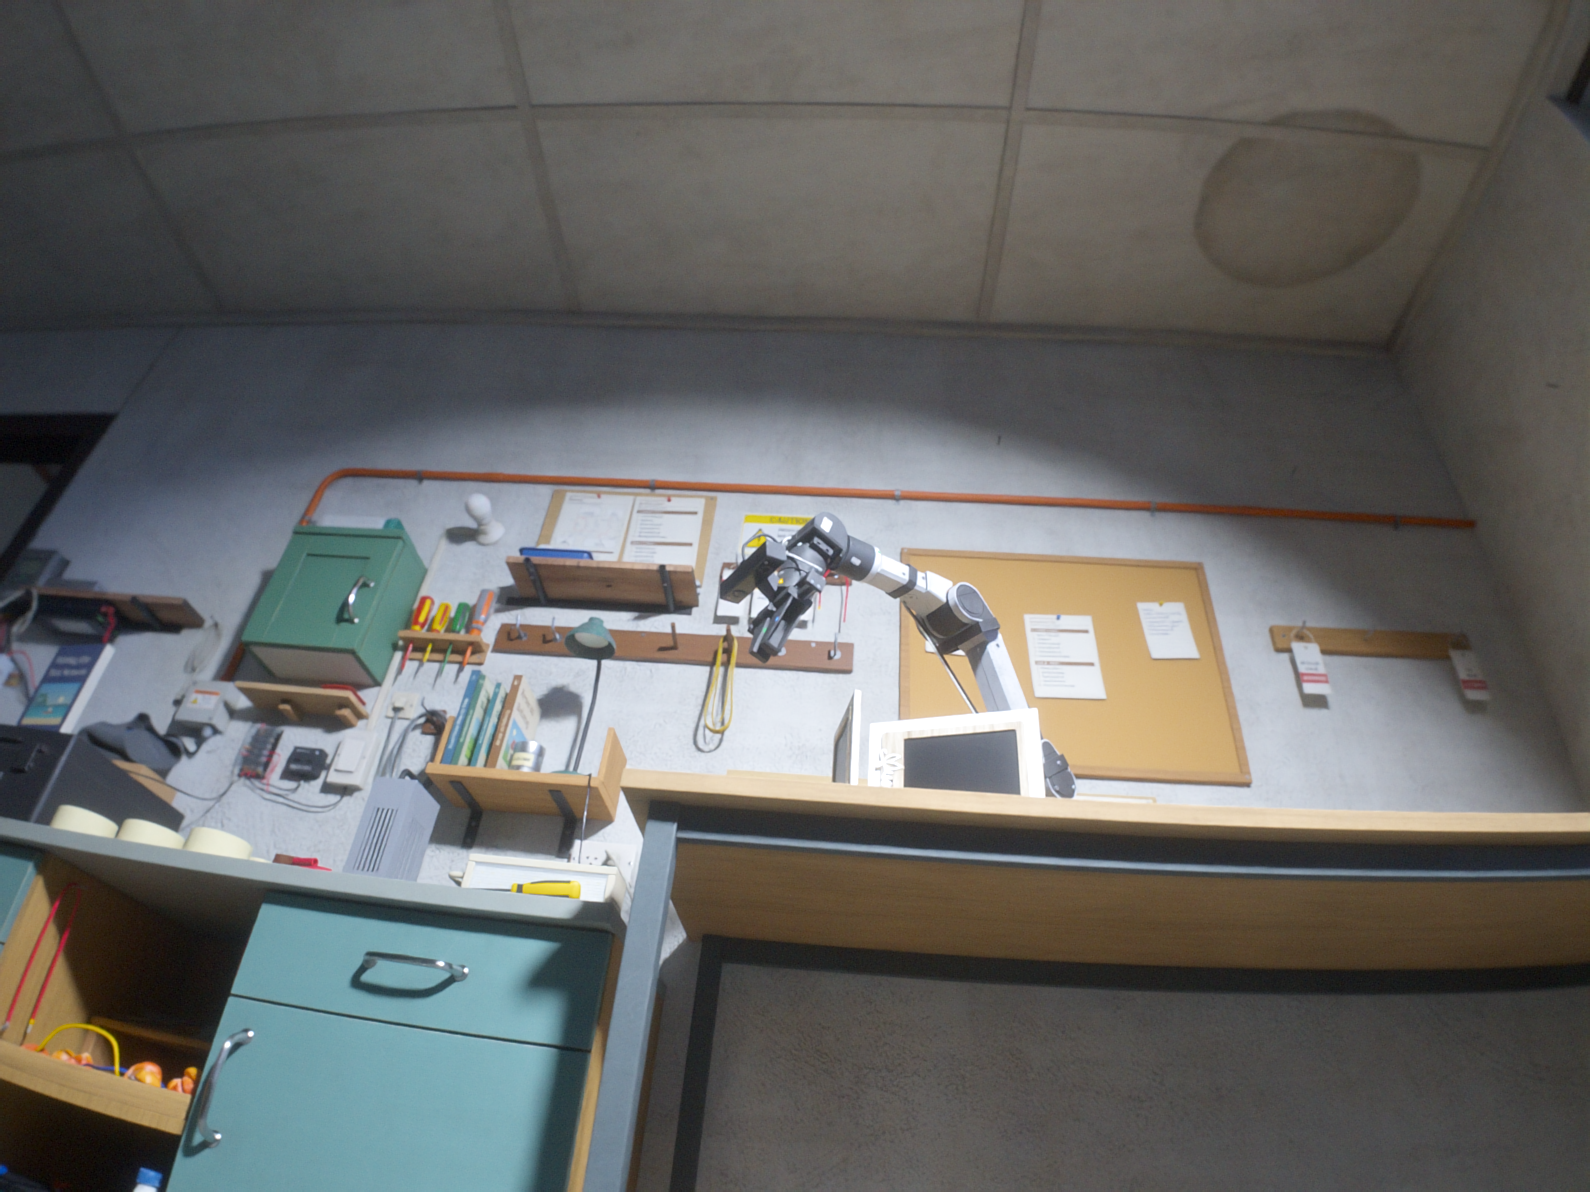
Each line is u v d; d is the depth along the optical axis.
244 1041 1.055
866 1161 1.356
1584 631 1.680
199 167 2.348
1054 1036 1.457
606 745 1.655
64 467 2.411
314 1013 1.083
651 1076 1.428
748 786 1.013
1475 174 2.021
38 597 2.000
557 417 2.423
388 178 2.354
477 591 2.072
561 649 1.945
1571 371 1.735
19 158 2.320
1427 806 1.659
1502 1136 1.287
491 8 1.973
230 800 1.767
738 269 2.504
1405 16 1.761
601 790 1.610
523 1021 1.076
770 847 1.020
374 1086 1.030
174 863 1.176
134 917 1.406
